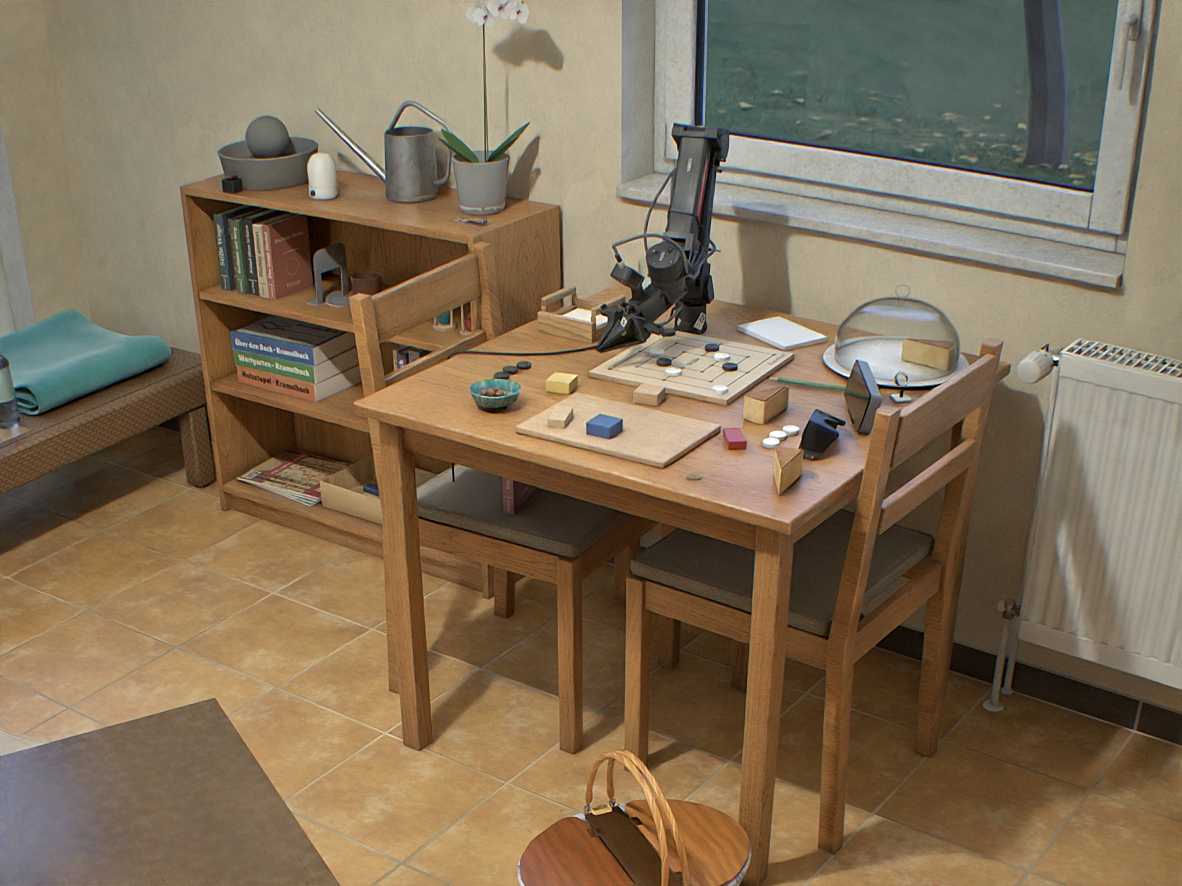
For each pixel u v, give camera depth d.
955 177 2.992
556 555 2.978
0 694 3.452
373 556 3.948
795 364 2.924
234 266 3.807
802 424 2.683
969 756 3.160
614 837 2.647
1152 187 2.680
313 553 3.971
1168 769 3.106
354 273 3.625
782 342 2.998
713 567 2.844
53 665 3.549
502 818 3.027
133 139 4.182
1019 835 2.941
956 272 2.986
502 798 3.081
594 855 2.608
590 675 3.451
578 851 2.618
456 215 3.394
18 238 4.367
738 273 3.280
